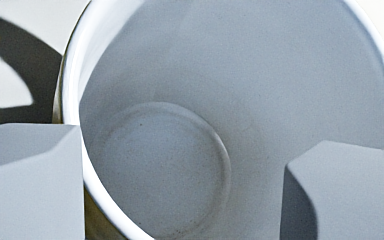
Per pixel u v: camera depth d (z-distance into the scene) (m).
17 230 0.094
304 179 0.089
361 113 0.212
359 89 0.212
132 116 0.285
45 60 0.289
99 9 0.185
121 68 0.254
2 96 0.281
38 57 0.289
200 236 0.278
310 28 0.219
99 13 0.185
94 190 0.173
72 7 0.297
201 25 0.241
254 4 0.223
